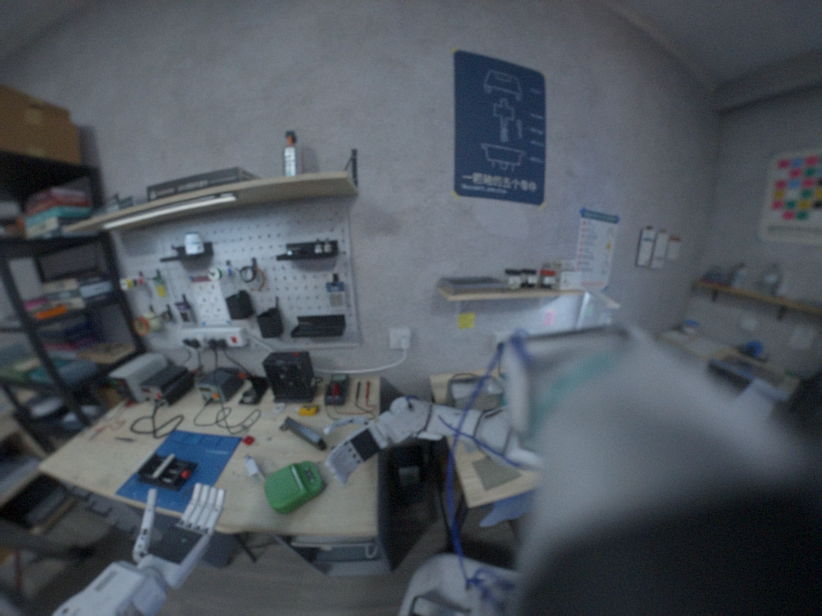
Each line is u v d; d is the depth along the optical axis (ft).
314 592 1.625
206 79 1.440
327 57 1.618
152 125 1.457
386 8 1.477
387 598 1.651
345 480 1.261
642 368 0.212
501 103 2.002
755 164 1.864
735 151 2.157
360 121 1.924
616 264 2.944
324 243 2.227
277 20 1.355
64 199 1.099
